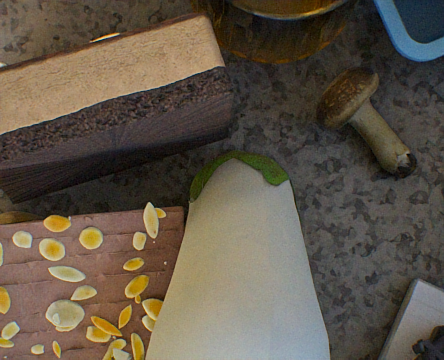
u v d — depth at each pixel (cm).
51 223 46.6
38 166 48.5
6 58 56.0
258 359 41.5
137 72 46.6
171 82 46.6
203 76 46.6
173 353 42.4
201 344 41.9
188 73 46.7
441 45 53.1
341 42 56.5
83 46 46.7
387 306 54.5
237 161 50.1
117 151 50.6
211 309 42.8
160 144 52.0
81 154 48.9
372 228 55.1
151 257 49.4
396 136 54.5
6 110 46.2
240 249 45.3
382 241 55.0
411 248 55.0
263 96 56.0
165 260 49.9
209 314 42.7
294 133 55.7
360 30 56.7
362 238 55.0
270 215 47.4
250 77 56.1
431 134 55.9
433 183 55.5
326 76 56.2
